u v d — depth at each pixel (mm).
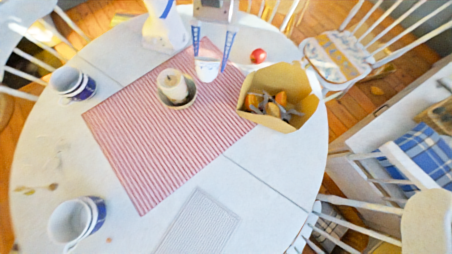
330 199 723
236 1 360
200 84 688
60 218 495
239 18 788
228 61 717
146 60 729
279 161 594
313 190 564
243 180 577
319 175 578
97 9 1832
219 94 673
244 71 704
